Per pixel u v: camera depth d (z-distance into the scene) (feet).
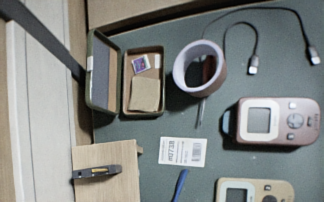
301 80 1.057
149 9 1.345
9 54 0.779
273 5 1.063
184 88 1.131
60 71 1.128
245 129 1.104
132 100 1.363
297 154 1.097
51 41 1.054
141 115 1.336
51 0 1.044
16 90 0.788
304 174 1.091
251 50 1.134
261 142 1.080
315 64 1.021
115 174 1.093
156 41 1.319
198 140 1.279
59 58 1.133
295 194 1.115
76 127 1.380
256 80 1.141
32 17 0.895
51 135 1.020
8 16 0.750
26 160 0.833
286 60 1.074
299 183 1.104
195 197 1.314
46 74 0.994
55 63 1.078
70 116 1.226
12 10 0.767
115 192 1.100
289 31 1.050
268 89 1.123
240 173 1.213
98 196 1.135
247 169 1.198
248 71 1.152
